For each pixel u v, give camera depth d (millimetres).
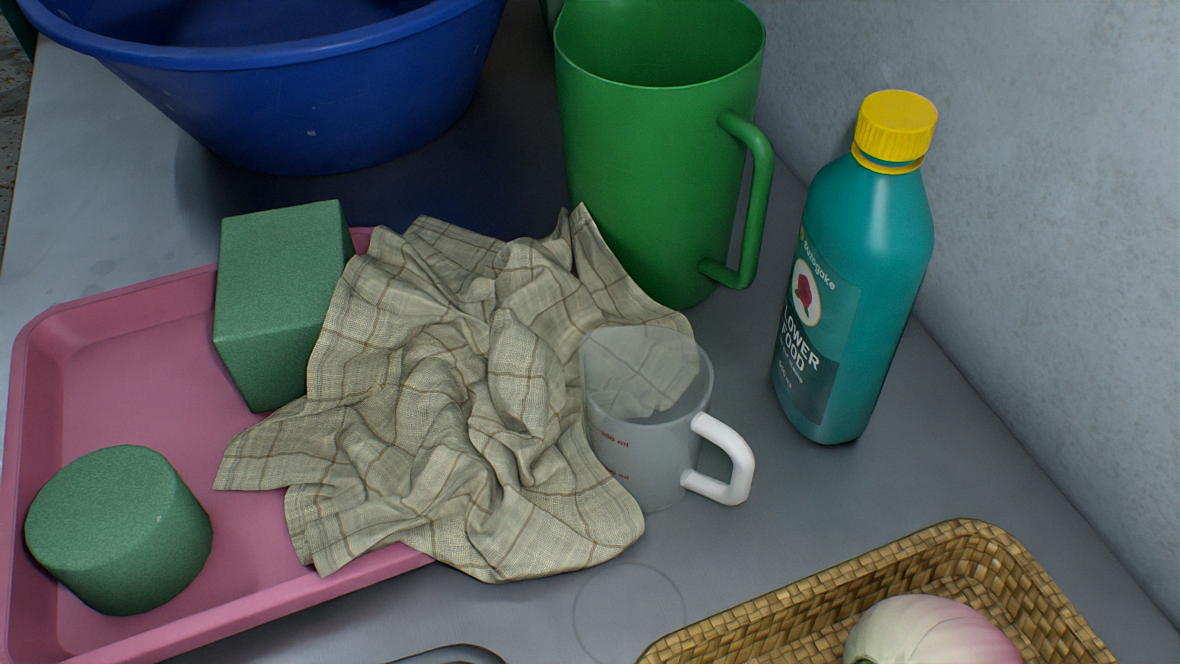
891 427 507
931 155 512
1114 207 396
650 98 439
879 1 519
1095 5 376
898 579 432
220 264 509
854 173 387
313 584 422
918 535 435
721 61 530
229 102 579
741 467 411
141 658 404
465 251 617
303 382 508
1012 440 498
